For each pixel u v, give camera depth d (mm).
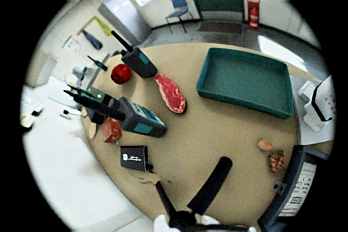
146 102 265
